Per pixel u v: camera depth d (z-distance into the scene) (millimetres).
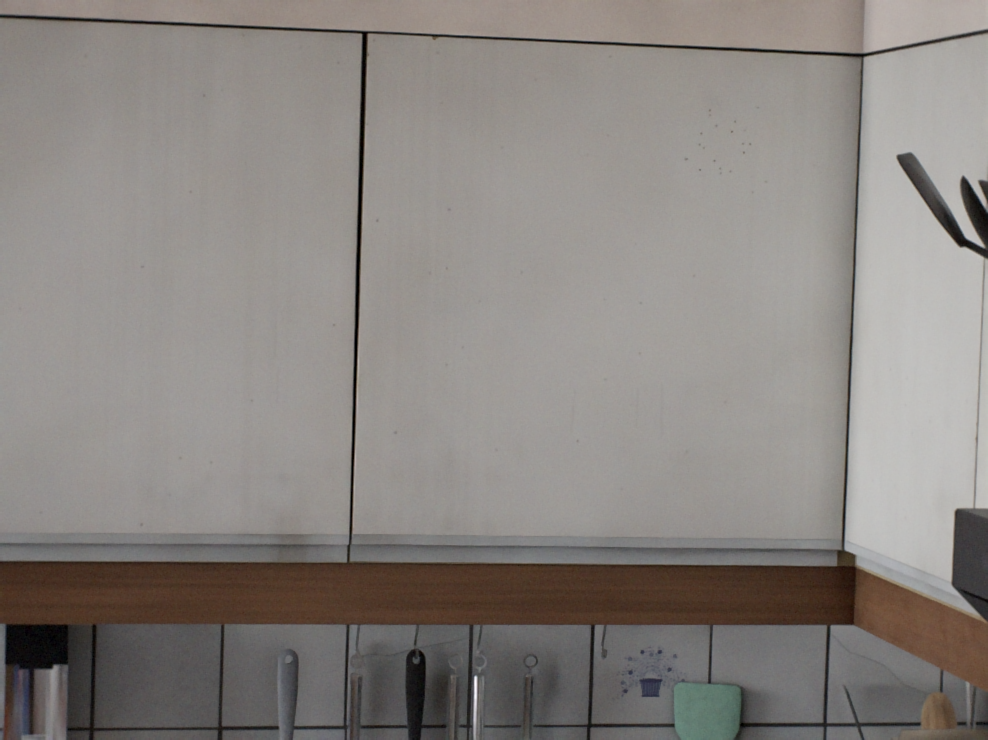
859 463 2832
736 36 2822
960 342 2532
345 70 2744
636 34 2801
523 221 2790
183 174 2718
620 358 2819
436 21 2759
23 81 2682
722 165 2828
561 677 3159
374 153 2755
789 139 2840
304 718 3102
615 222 2809
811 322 2858
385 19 2749
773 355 2852
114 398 2719
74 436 2714
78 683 3049
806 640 3215
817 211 2851
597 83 2796
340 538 2773
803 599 2900
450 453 2790
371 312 2765
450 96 2767
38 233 2694
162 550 2754
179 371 2730
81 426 2714
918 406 2648
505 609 2836
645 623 2867
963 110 2537
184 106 2714
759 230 2840
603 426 2820
